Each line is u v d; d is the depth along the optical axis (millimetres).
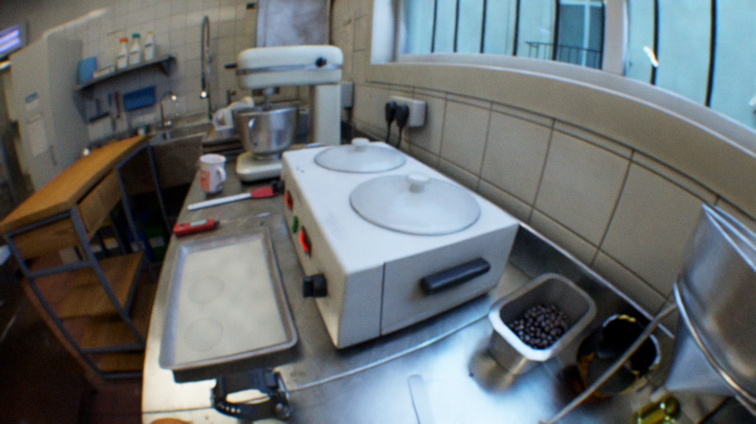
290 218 516
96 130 1376
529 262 464
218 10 1531
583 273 361
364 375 296
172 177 1462
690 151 188
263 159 804
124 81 1367
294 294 406
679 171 213
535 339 327
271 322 348
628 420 192
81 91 1111
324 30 1240
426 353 329
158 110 1675
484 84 500
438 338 352
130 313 929
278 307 377
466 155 609
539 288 362
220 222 554
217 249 477
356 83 1085
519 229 476
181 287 374
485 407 257
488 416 246
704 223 100
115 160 819
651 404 178
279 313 367
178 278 388
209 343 296
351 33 1033
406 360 319
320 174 478
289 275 443
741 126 130
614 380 207
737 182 127
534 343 314
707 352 70
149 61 1281
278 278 405
